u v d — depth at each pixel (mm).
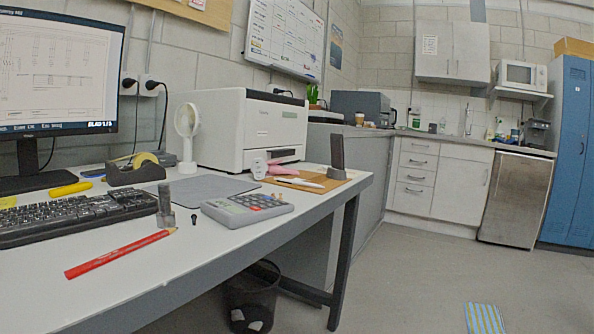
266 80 1508
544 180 1573
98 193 449
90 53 518
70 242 252
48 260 203
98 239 277
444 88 2441
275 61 1495
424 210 2194
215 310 1102
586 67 1276
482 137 2296
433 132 2106
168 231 323
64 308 149
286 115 880
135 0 702
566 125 1471
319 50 1955
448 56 2098
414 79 2592
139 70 827
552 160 1522
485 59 1919
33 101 408
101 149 752
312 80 1819
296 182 651
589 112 1327
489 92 2099
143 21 785
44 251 215
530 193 1649
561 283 1167
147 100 884
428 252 1814
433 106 2527
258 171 674
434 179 2120
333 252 1209
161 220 339
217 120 722
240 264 329
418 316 1110
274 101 813
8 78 337
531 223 1656
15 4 376
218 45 1139
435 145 2083
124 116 812
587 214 1406
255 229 379
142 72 840
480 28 1884
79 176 555
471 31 1936
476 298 1200
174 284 235
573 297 989
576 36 1541
